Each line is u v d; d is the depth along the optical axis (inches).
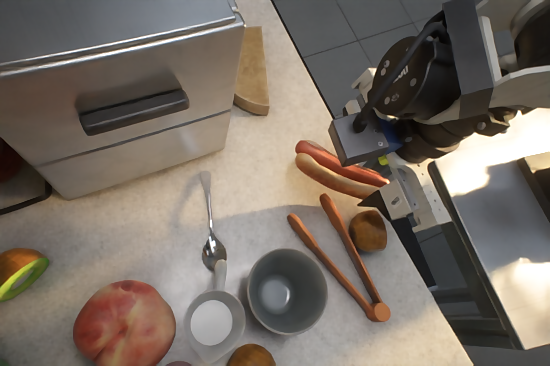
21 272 16.42
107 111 13.27
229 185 21.10
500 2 12.02
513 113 13.96
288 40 25.02
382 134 14.26
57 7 11.28
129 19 11.59
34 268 17.10
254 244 20.29
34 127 12.85
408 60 12.11
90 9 11.45
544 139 26.69
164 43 11.82
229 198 20.86
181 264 19.31
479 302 24.00
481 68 11.48
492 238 23.62
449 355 20.31
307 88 24.11
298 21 71.22
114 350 15.16
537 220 24.56
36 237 18.61
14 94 11.23
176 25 11.83
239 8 25.11
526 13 12.13
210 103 16.01
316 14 72.48
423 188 16.16
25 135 13.04
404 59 12.11
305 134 23.02
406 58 12.08
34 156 14.32
